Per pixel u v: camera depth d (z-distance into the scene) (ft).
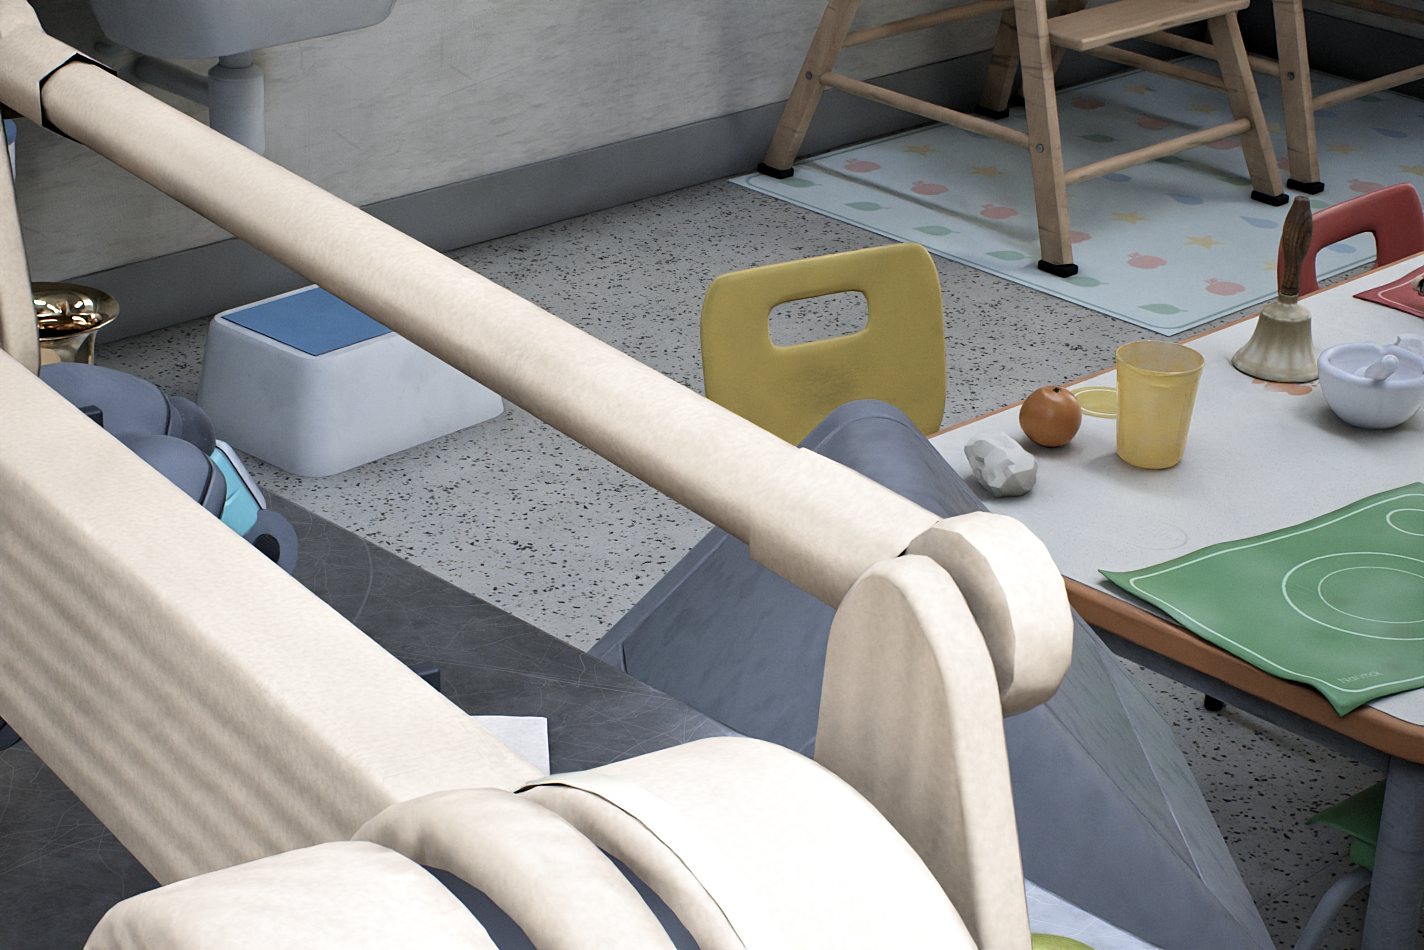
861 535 1.255
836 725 1.245
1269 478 8.035
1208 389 8.604
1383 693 6.888
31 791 3.575
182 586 1.518
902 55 16.184
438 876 1.138
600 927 1.072
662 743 3.750
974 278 14.206
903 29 15.478
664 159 15.079
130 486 1.642
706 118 15.245
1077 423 8.110
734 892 1.105
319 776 1.378
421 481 11.780
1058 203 14.223
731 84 15.296
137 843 1.611
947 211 15.077
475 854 1.123
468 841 1.127
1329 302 9.317
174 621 1.499
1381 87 16.073
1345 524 7.763
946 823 1.190
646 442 1.388
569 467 11.968
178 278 13.129
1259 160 15.351
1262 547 7.611
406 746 1.356
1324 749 10.091
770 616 5.027
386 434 11.974
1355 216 10.088
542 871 1.092
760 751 1.201
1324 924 7.757
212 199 1.762
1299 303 9.297
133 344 12.970
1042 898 3.454
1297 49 15.535
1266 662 7.021
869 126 16.134
